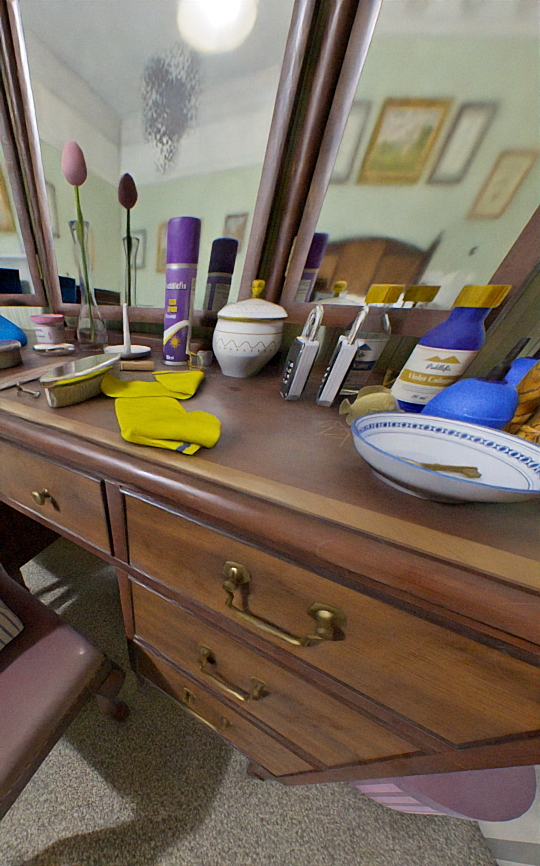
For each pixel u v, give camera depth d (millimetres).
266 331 330
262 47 288
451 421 194
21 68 410
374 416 202
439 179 240
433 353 241
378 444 201
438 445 195
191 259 355
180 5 303
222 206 370
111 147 403
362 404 233
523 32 189
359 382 306
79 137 418
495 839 529
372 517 151
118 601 951
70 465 273
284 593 204
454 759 204
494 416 185
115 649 826
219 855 528
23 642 398
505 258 223
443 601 128
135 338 538
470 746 185
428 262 261
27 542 821
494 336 374
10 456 334
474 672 155
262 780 561
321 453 209
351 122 276
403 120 247
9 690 350
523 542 137
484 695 160
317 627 183
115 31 340
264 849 534
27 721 330
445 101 225
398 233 272
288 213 344
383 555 136
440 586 126
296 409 284
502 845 517
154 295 479
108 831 550
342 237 311
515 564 126
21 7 377
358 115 270
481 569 124
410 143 247
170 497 193
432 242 255
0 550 748
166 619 351
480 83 209
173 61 327
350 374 301
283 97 295
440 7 213
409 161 251
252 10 280
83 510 308
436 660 164
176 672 450
